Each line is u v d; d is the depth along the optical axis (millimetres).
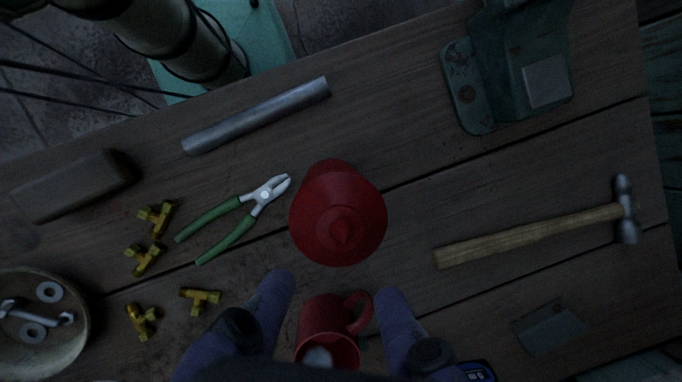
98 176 371
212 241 441
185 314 455
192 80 828
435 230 469
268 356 94
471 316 499
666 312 532
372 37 416
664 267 517
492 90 409
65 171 367
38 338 433
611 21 442
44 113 1166
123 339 452
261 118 396
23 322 431
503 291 497
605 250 502
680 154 620
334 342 477
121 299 443
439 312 494
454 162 455
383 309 125
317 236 237
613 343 533
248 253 449
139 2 473
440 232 471
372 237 258
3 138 1168
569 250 496
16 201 368
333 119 429
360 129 434
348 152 438
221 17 1002
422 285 482
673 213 675
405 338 103
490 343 511
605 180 482
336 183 250
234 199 420
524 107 377
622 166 481
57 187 369
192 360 73
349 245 240
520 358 521
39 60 1137
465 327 502
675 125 609
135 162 414
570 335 469
